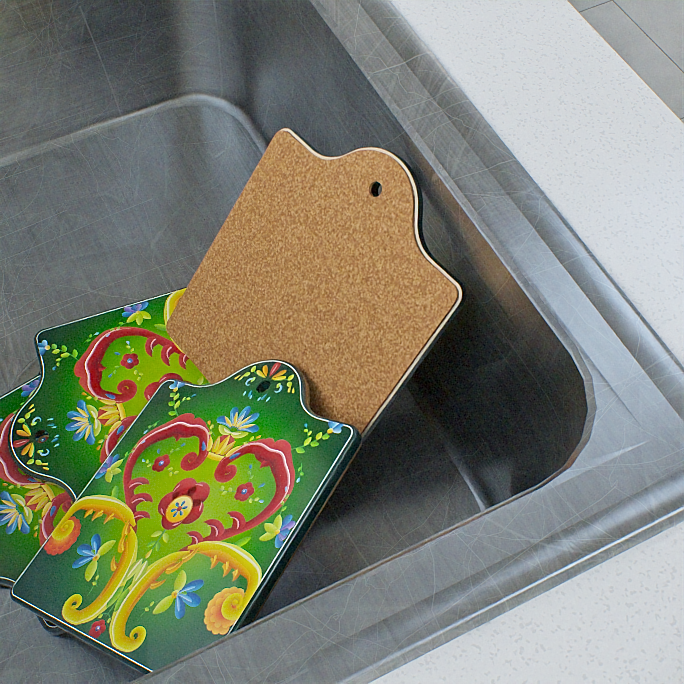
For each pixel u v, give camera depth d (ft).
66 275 2.255
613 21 5.995
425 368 2.019
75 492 1.905
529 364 1.607
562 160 1.677
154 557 1.683
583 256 1.554
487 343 1.720
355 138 1.934
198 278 2.013
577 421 1.479
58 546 1.803
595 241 1.586
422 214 1.736
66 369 2.051
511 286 1.571
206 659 1.236
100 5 2.260
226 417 1.830
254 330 1.933
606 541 1.307
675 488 1.346
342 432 1.681
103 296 2.223
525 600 1.277
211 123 2.501
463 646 1.250
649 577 1.294
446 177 1.656
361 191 1.778
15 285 2.242
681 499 1.337
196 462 1.788
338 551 1.903
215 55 2.438
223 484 1.724
